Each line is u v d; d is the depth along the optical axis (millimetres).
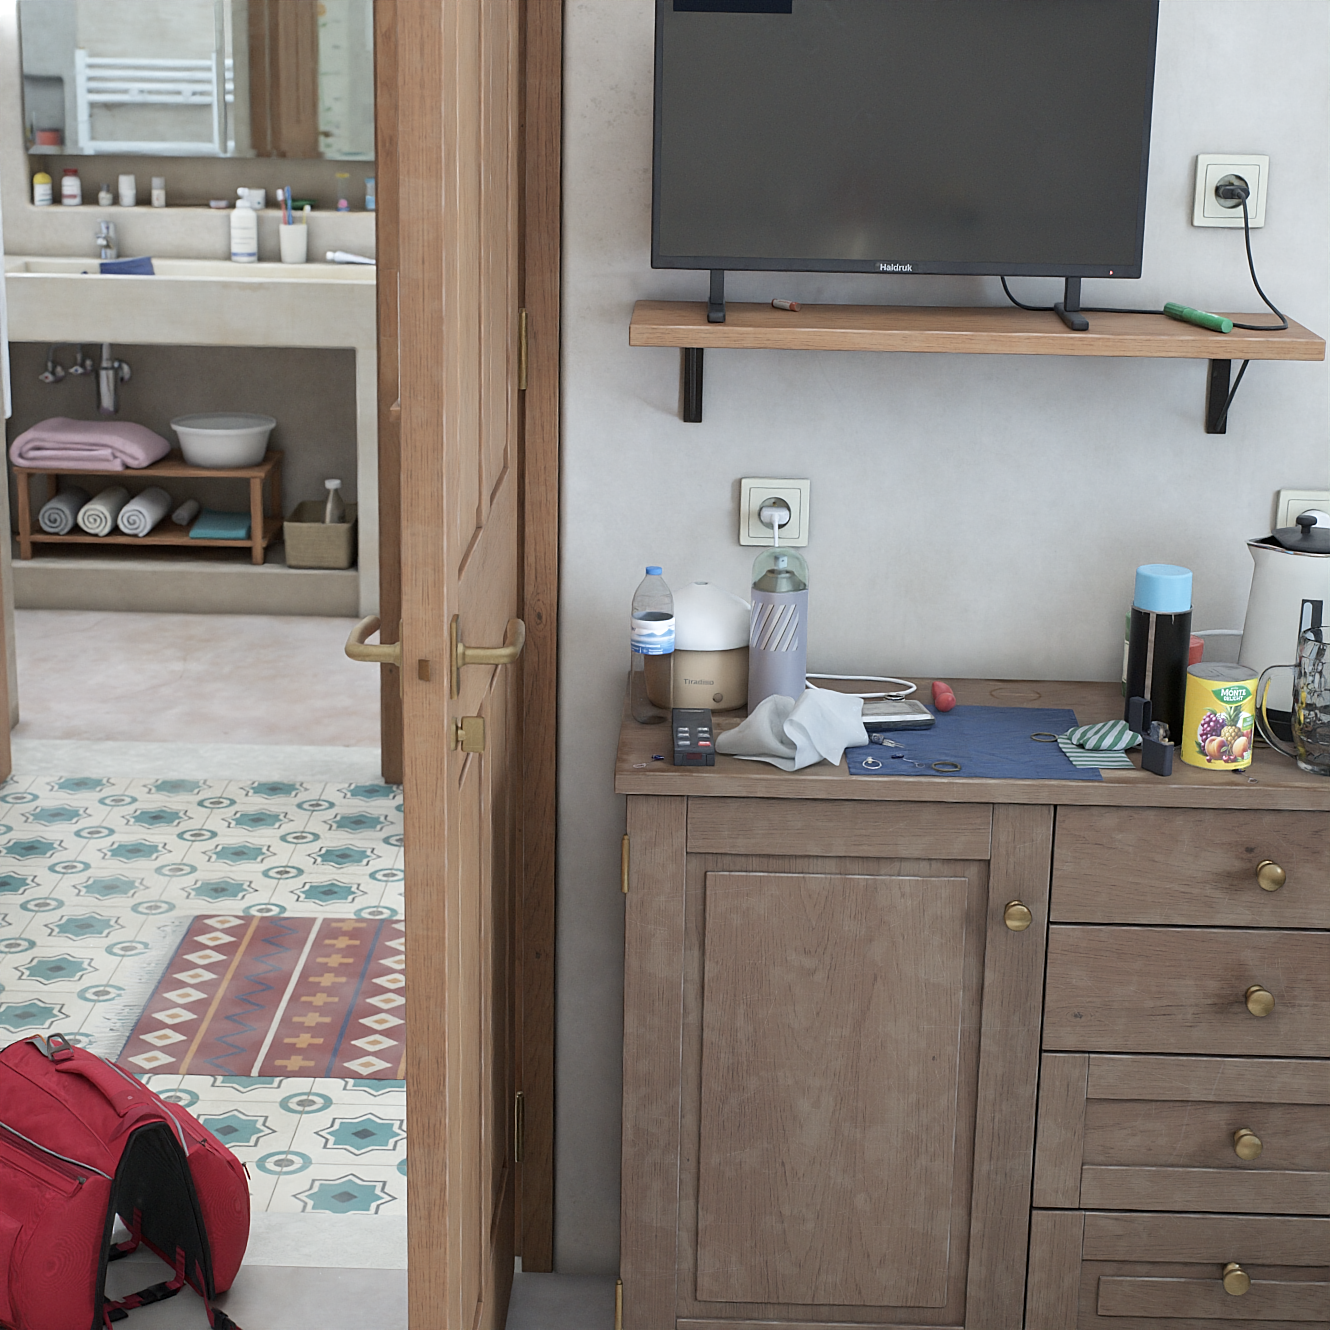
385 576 5250
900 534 3112
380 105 5005
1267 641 2921
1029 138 2861
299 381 6937
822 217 2888
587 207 3019
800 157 2872
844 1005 2841
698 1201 2908
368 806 5223
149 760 5490
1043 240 2890
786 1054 2858
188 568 6692
